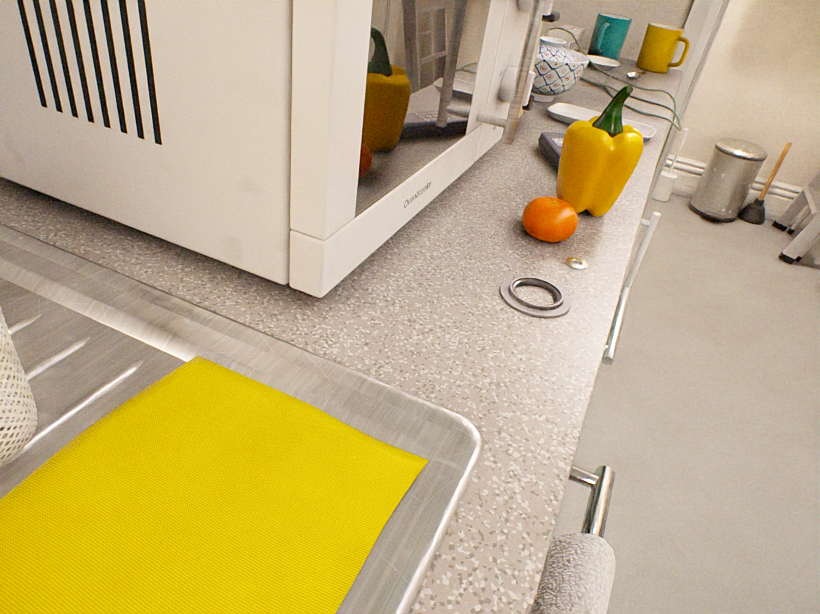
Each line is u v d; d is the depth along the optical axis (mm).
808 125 2915
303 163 370
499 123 621
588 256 561
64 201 521
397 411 356
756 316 2305
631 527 1409
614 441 1640
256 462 315
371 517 291
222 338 391
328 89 337
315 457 322
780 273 2647
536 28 562
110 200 466
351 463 321
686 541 1396
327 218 386
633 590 1274
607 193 611
